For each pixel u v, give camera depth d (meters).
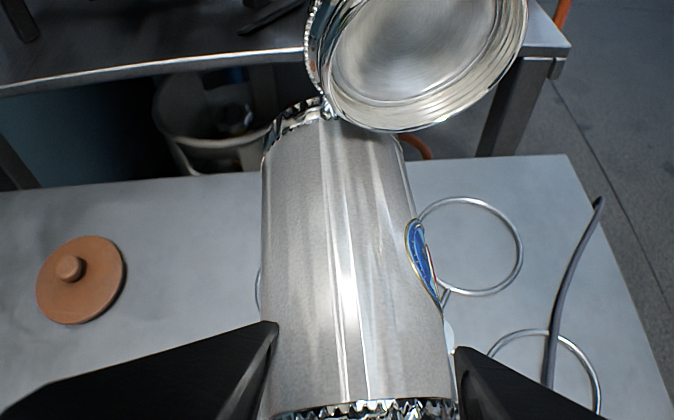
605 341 0.236
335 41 0.093
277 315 0.105
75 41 0.369
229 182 0.322
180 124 0.690
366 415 0.082
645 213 1.233
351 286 0.100
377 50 0.120
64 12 0.410
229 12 0.379
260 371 0.085
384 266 0.104
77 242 0.282
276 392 0.094
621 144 1.418
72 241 0.283
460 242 0.284
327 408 0.084
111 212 0.309
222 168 0.708
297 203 0.119
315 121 0.134
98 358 0.243
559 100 1.564
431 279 0.114
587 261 0.270
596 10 2.019
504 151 0.445
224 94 0.728
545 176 0.315
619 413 0.209
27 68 0.349
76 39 0.371
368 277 0.101
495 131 0.427
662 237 1.176
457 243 0.283
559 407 0.066
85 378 0.057
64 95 0.826
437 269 0.273
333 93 0.108
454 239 0.285
